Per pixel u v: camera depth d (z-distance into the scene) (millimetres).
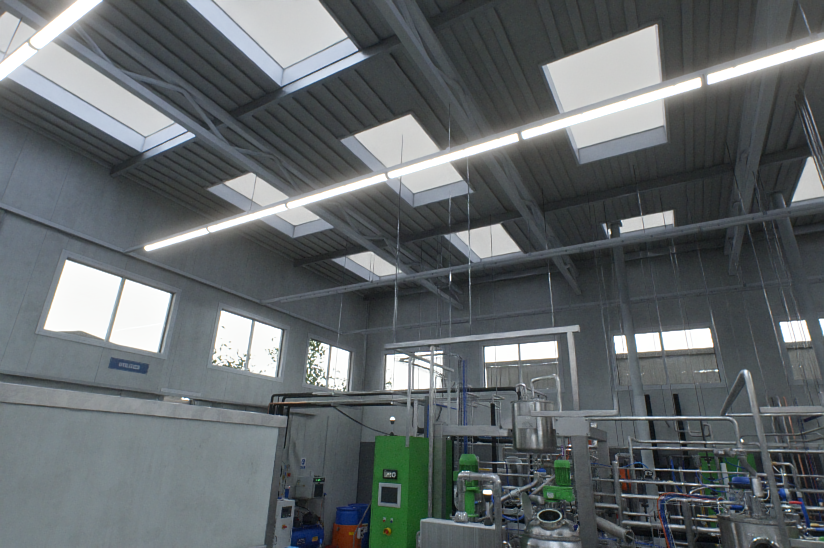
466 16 4635
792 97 5763
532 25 4929
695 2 4622
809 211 5528
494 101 6001
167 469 1381
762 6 4320
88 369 6895
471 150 4638
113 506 1239
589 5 4691
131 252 7667
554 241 9020
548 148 6816
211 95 6072
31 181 6625
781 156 6668
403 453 5528
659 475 8685
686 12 4689
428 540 3284
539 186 7838
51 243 6725
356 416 12327
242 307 9573
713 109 5955
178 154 7300
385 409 12258
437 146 6856
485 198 8261
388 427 12038
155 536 1321
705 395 8864
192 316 8536
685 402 8987
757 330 8791
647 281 10055
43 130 6819
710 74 3670
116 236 7553
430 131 6600
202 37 5202
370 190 8138
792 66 5275
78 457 1186
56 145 6982
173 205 8545
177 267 8423
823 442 7825
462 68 5508
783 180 7375
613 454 9301
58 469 1145
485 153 5835
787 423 8136
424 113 6256
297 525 9329
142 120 6976
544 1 4628
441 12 4810
